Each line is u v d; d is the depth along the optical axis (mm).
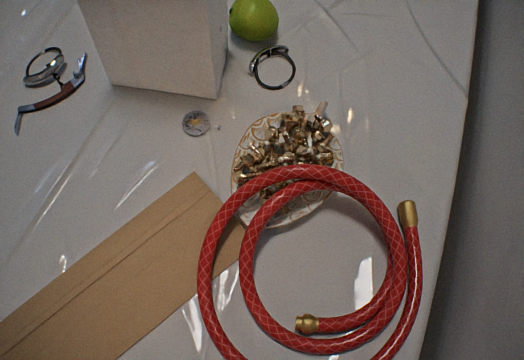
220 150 605
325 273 548
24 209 560
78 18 685
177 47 540
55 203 566
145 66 584
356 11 711
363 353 508
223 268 542
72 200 569
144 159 595
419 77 663
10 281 524
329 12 706
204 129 610
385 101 646
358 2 719
